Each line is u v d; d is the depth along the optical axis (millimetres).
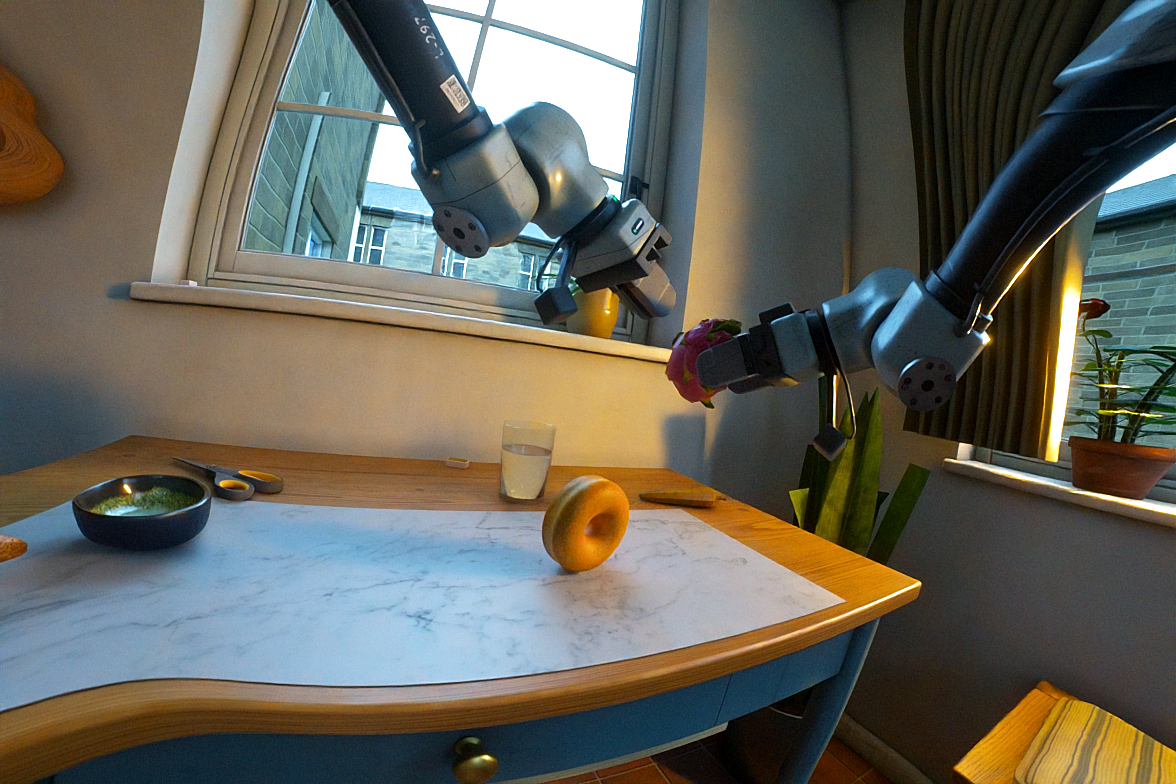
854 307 366
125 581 235
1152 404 559
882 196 1077
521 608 338
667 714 338
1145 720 548
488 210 304
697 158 963
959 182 767
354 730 201
